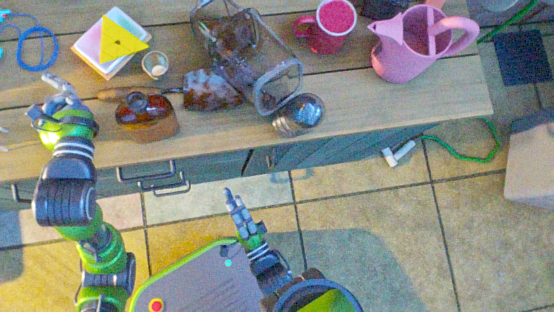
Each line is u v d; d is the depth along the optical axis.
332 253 1.752
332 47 0.885
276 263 1.039
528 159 1.758
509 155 1.890
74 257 1.635
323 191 1.791
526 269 1.837
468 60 0.961
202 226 1.710
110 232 0.820
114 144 0.840
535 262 1.847
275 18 0.925
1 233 1.619
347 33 0.834
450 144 1.893
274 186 1.771
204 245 1.536
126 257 0.898
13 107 0.833
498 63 1.990
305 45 0.922
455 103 0.940
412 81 0.937
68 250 1.637
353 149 1.368
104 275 0.888
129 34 0.793
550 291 1.832
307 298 0.614
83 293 0.858
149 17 0.892
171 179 1.388
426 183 1.855
